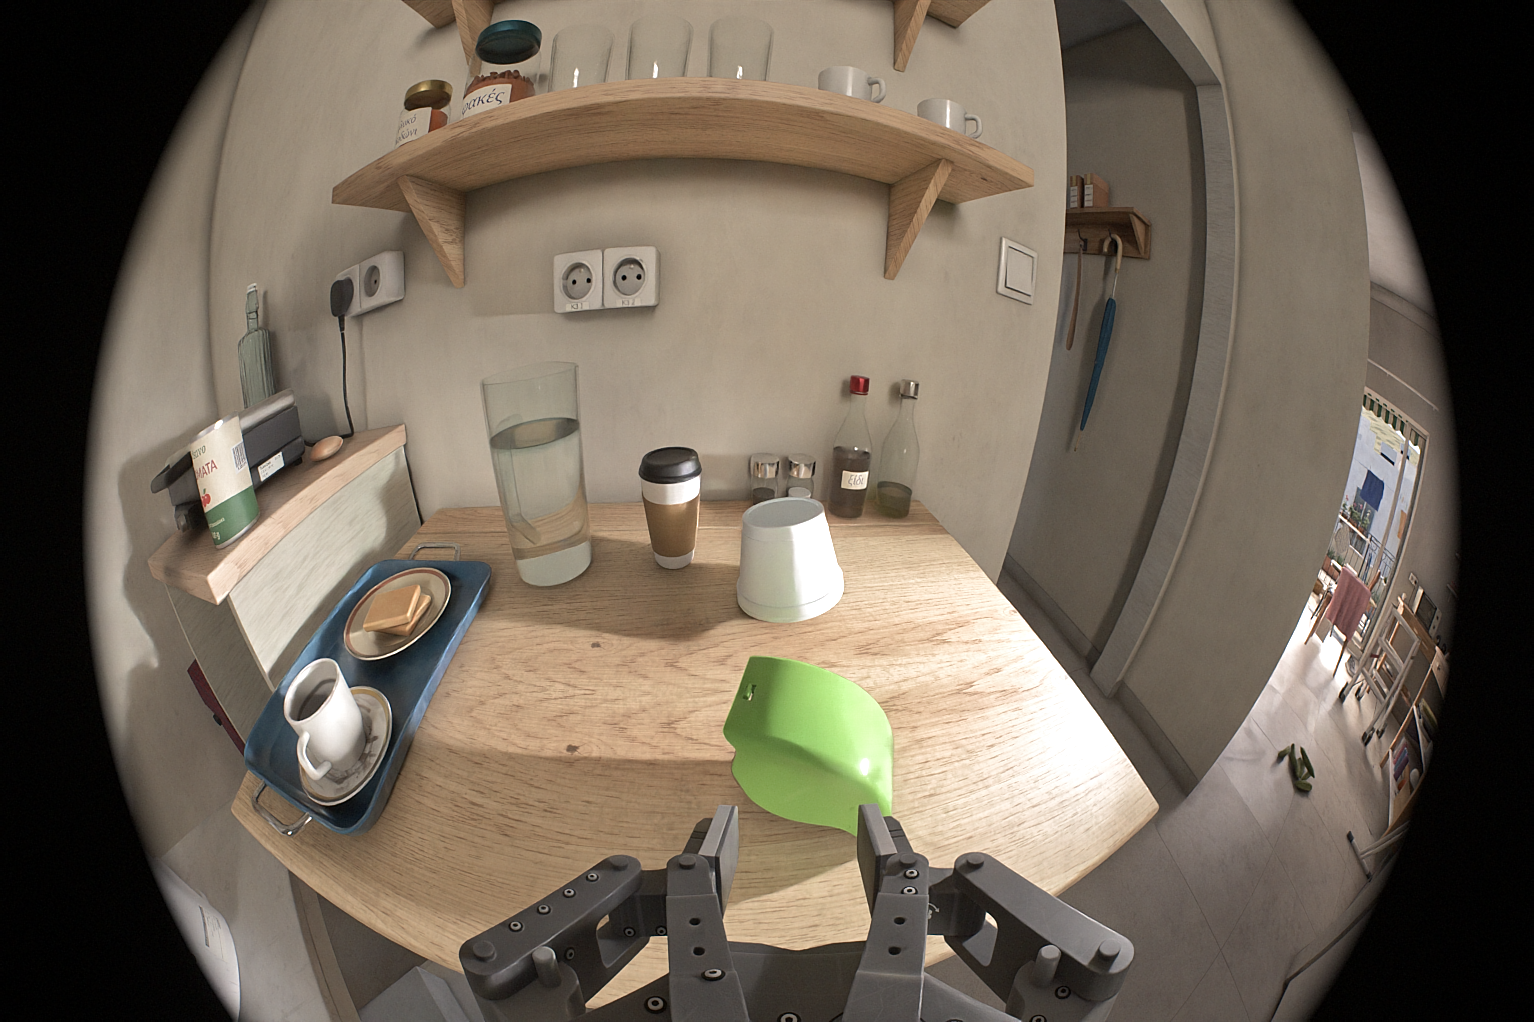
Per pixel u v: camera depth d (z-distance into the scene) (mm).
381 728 184
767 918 162
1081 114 925
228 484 122
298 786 114
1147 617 1000
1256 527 582
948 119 303
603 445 518
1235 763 693
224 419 108
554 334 446
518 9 223
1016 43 317
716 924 61
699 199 410
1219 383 661
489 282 396
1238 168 341
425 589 326
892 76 357
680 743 254
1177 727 823
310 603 242
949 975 524
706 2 284
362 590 300
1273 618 495
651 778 229
